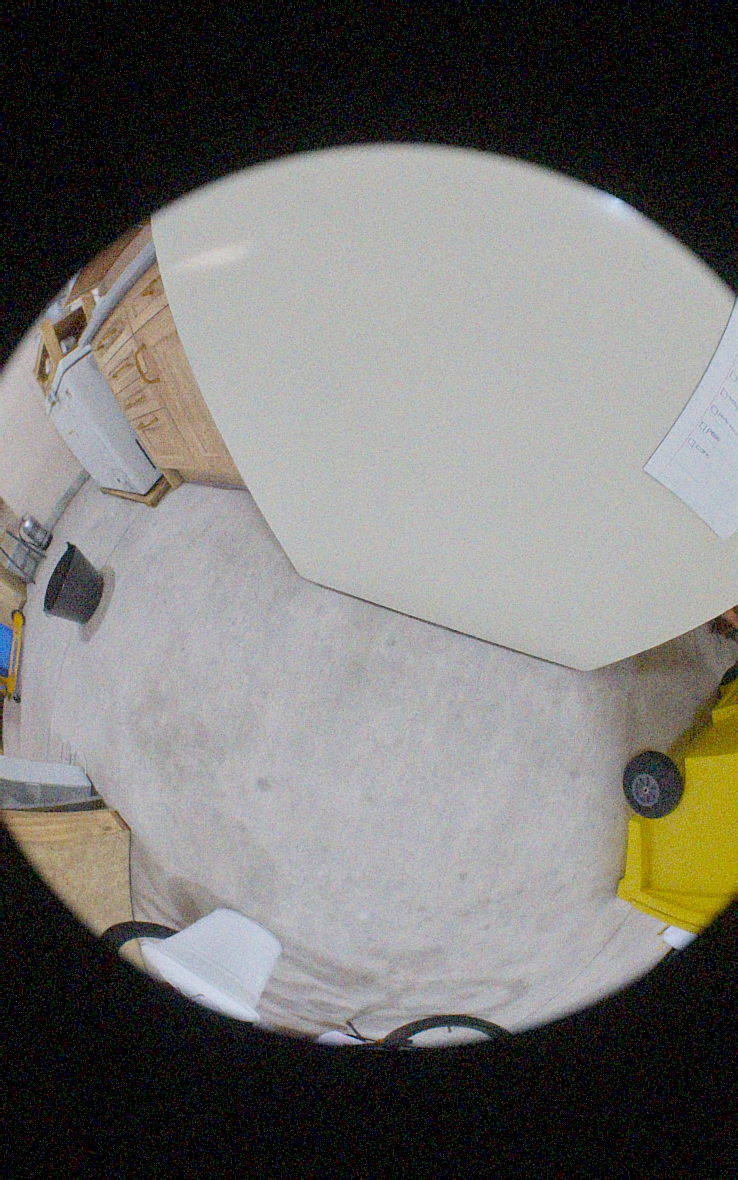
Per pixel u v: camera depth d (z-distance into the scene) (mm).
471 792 445
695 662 527
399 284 82
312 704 532
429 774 467
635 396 87
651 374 66
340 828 408
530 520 231
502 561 304
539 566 283
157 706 494
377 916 286
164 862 261
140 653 557
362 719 520
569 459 158
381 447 220
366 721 519
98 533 819
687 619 215
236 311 100
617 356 72
